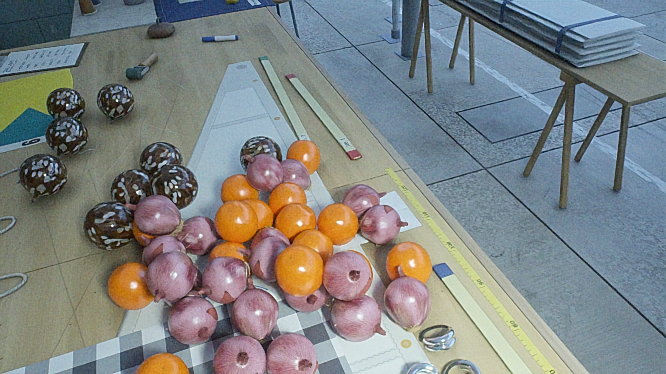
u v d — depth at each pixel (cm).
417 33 309.1
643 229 212.8
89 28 210.7
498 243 211.0
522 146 265.9
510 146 266.6
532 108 296.0
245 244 103.1
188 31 201.6
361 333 79.6
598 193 232.7
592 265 198.7
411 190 114.1
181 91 159.8
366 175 119.5
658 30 375.2
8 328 89.6
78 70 177.2
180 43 191.9
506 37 227.7
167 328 82.9
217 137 136.6
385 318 86.8
